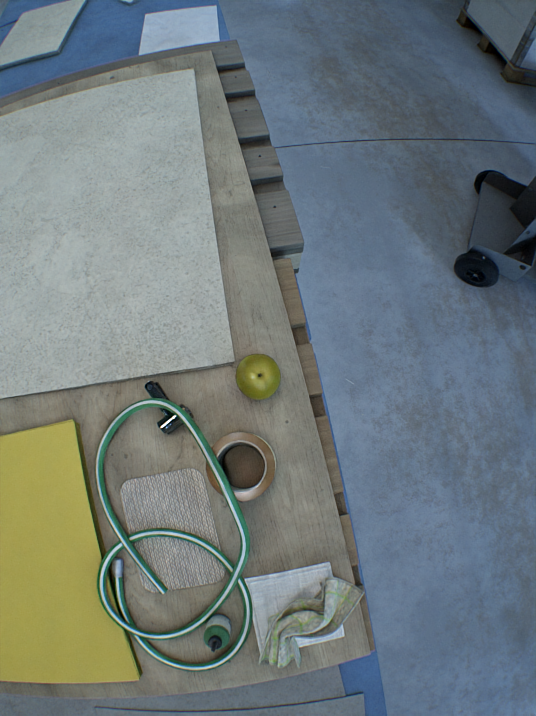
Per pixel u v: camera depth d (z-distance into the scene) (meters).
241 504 0.769
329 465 0.804
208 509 0.762
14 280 0.871
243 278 0.891
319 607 0.693
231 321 0.865
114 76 1.077
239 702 0.779
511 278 1.574
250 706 0.776
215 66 1.087
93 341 0.836
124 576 0.723
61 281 0.871
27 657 0.633
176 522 0.753
